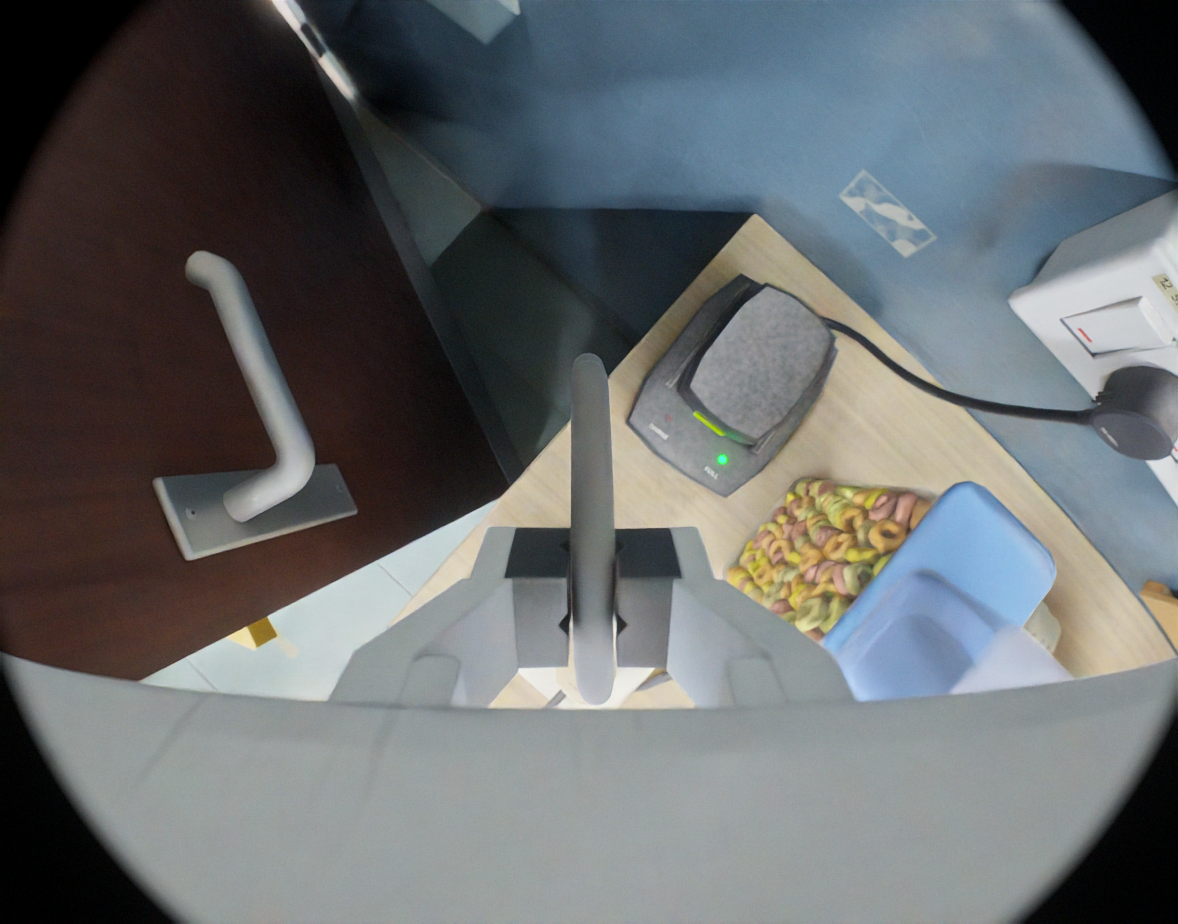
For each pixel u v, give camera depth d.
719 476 0.375
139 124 0.337
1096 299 0.191
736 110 0.339
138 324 0.271
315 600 1.292
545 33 0.421
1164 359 0.179
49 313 0.212
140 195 0.314
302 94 0.834
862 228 0.344
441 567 0.430
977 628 0.209
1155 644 0.417
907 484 0.422
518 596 0.083
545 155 0.670
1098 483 0.353
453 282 1.284
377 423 0.547
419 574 1.286
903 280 0.356
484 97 0.647
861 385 0.423
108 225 0.273
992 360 0.348
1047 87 0.178
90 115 0.280
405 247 1.112
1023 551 0.216
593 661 0.096
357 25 0.746
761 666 0.063
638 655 0.087
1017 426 0.384
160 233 0.322
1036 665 0.158
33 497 0.174
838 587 0.264
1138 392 0.187
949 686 0.166
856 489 0.322
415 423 0.663
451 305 1.284
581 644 0.095
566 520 0.428
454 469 0.729
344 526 0.395
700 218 0.508
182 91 0.421
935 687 0.170
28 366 0.191
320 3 0.773
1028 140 0.205
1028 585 0.216
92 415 0.218
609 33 0.362
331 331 0.539
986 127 0.216
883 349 0.423
